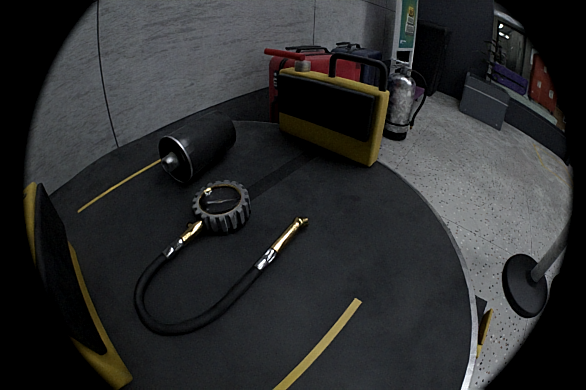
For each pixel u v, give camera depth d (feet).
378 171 1.346
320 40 4.645
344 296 0.775
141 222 0.985
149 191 1.156
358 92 1.139
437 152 4.637
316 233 0.996
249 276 0.788
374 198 1.170
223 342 0.625
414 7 5.401
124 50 1.981
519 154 5.114
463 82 7.922
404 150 4.594
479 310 1.557
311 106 1.344
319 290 0.795
